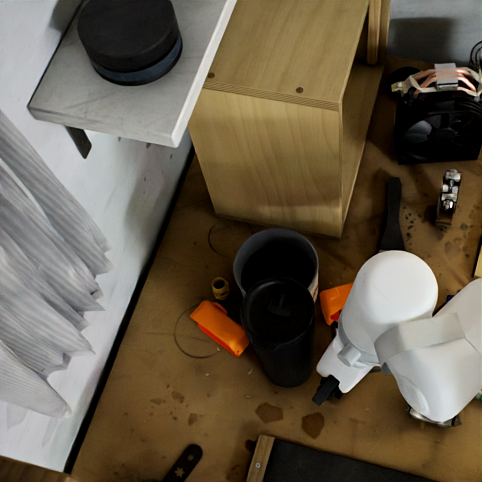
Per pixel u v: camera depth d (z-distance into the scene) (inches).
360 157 43.09
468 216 41.70
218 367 38.74
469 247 40.88
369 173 43.25
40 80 27.39
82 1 28.83
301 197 37.94
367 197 42.57
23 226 24.29
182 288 40.78
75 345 29.78
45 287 26.93
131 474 36.64
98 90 26.93
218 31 28.06
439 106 38.82
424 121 40.15
